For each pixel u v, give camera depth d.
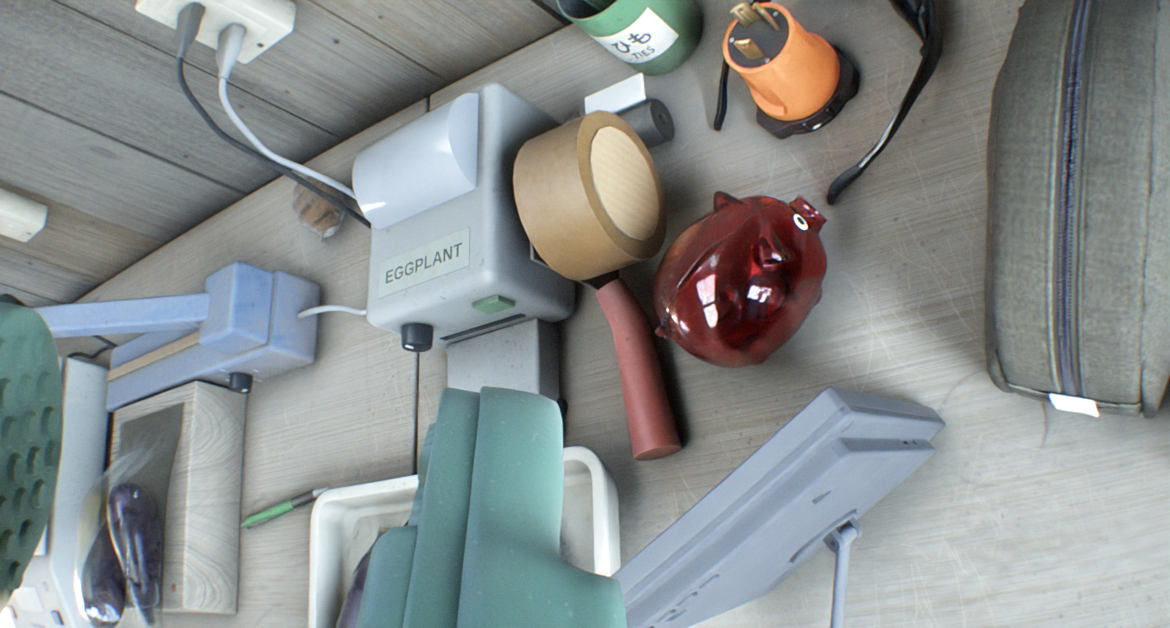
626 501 0.623
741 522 0.343
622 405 0.645
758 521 0.340
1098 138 0.354
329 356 0.863
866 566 0.511
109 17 0.731
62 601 0.995
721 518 0.335
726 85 0.644
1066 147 0.363
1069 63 0.368
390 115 0.922
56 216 1.081
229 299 0.804
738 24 0.577
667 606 0.354
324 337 0.875
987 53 0.539
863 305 0.554
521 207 0.584
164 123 0.905
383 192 0.671
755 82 0.574
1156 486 0.418
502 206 0.637
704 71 0.675
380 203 0.678
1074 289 0.377
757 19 0.568
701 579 0.349
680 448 0.600
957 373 0.507
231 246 1.035
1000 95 0.404
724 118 0.654
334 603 0.752
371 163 0.676
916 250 0.541
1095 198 0.357
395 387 0.794
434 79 0.868
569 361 0.684
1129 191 0.347
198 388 0.888
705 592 0.378
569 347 0.687
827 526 0.447
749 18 0.567
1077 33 0.373
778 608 0.537
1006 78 0.393
